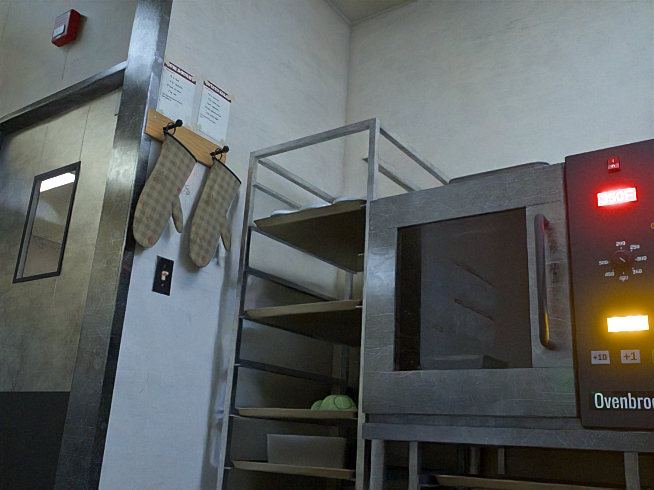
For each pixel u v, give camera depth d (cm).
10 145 280.2
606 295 140.3
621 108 225.3
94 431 170.1
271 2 263.3
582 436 135.1
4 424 222.1
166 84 208.9
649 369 131.4
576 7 246.5
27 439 211.8
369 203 188.6
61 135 256.4
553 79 243.6
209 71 226.9
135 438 181.5
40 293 232.7
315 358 256.1
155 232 188.7
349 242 224.9
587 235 146.3
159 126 201.9
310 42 283.5
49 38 276.0
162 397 191.2
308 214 203.0
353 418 171.8
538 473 207.5
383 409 162.7
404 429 158.9
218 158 222.2
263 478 222.4
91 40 253.6
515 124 247.6
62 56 264.2
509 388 145.8
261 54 253.1
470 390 150.9
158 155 202.3
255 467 187.4
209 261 206.1
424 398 157.1
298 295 252.4
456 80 269.4
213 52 230.0
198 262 200.9
